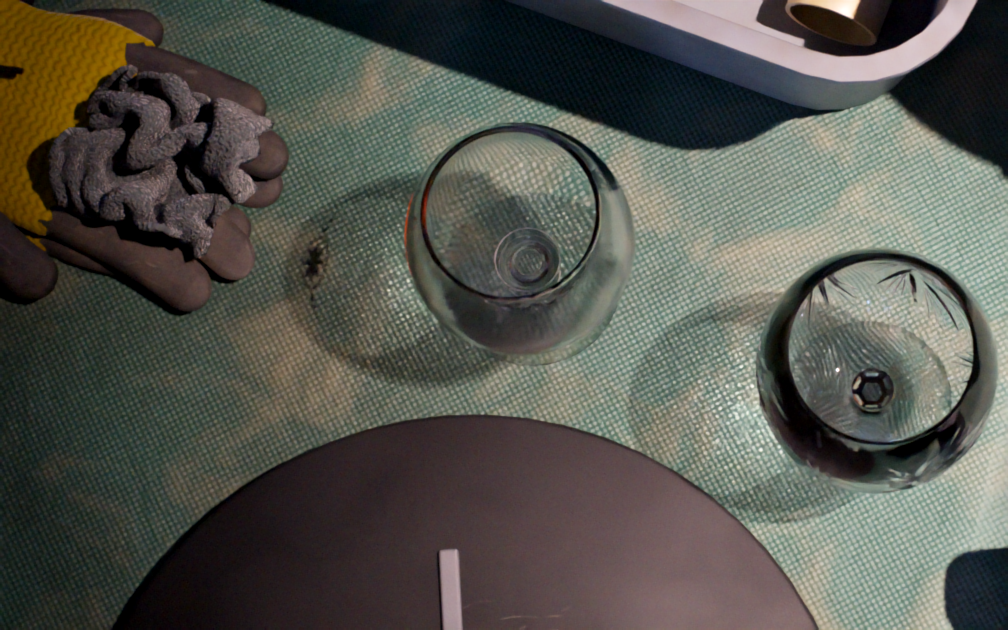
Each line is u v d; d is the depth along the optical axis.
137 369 1.219
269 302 1.225
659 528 1.180
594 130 1.237
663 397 1.213
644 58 1.243
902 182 1.231
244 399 1.216
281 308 1.224
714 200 1.230
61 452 1.213
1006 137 1.234
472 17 1.249
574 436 1.194
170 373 1.219
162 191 1.206
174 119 1.207
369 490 1.185
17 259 1.214
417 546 1.172
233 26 1.250
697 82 1.241
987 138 1.234
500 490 1.182
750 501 1.203
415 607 1.167
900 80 1.229
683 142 1.235
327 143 1.238
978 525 1.199
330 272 1.227
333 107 1.242
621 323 1.220
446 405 1.214
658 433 1.209
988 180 1.230
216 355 1.220
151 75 1.198
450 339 1.220
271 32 1.249
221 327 1.223
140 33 1.242
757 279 1.223
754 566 1.180
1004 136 1.234
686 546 1.179
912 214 1.228
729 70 1.208
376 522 1.178
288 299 1.225
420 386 1.216
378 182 1.234
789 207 1.229
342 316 1.222
